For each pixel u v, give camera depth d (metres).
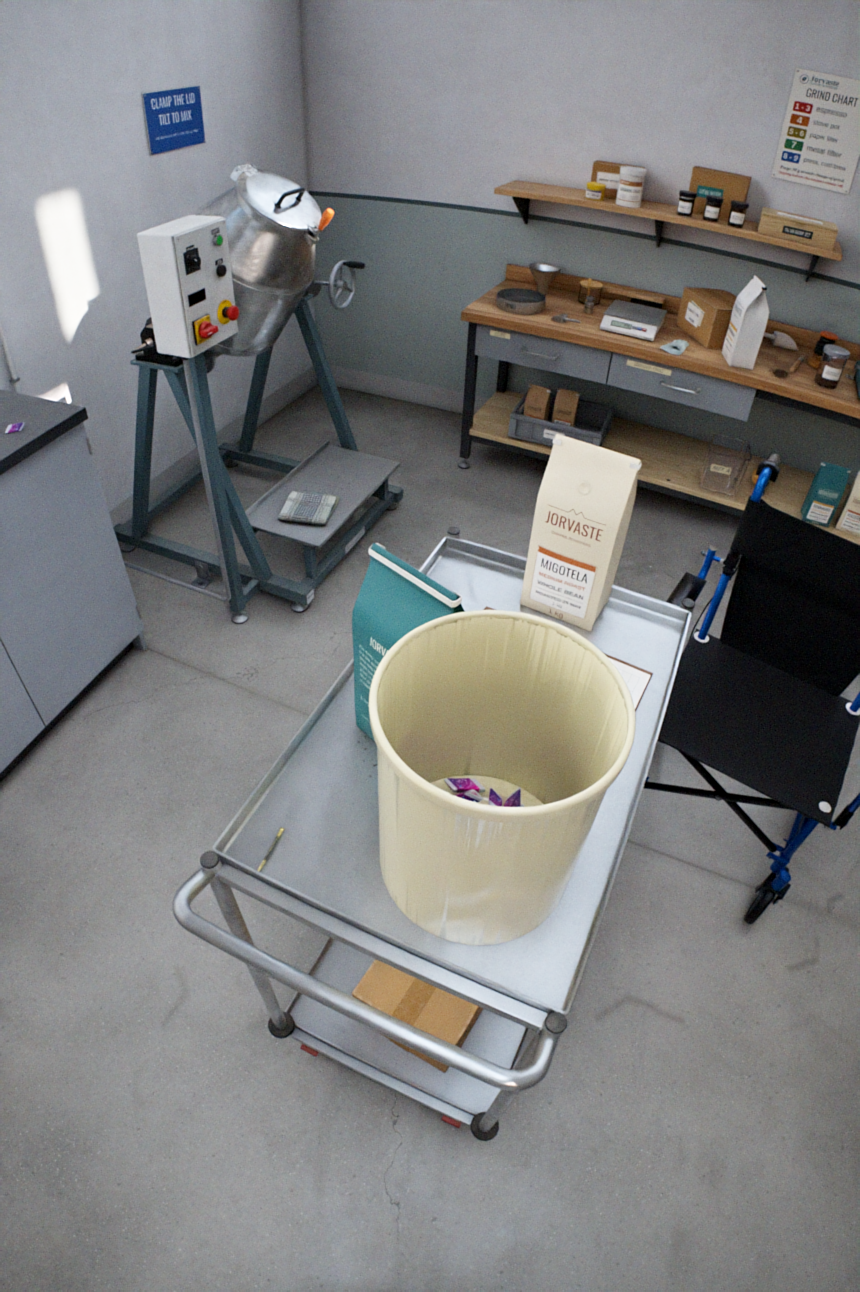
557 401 2.929
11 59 1.618
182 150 2.348
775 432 2.931
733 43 2.031
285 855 0.900
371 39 2.530
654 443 3.044
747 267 2.543
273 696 2.235
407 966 0.787
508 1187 1.293
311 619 2.487
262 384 2.840
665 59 2.166
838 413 2.306
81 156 1.982
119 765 2.034
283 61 2.597
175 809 1.935
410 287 3.261
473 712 0.887
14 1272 1.124
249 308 2.033
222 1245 1.201
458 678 0.837
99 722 2.146
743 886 1.778
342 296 3.447
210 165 2.507
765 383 2.330
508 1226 1.239
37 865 1.791
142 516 2.574
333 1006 0.724
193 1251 1.189
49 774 2.002
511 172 2.701
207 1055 1.475
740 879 1.793
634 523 2.940
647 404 3.134
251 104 2.552
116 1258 1.166
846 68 1.920
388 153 2.853
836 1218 1.203
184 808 1.938
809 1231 1.191
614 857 0.901
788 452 2.960
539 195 2.493
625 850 1.862
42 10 1.621
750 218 2.416
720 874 1.805
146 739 2.105
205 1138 1.349
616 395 3.175
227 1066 1.461
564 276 2.891
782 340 2.558
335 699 1.087
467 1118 1.266
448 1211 1.261
